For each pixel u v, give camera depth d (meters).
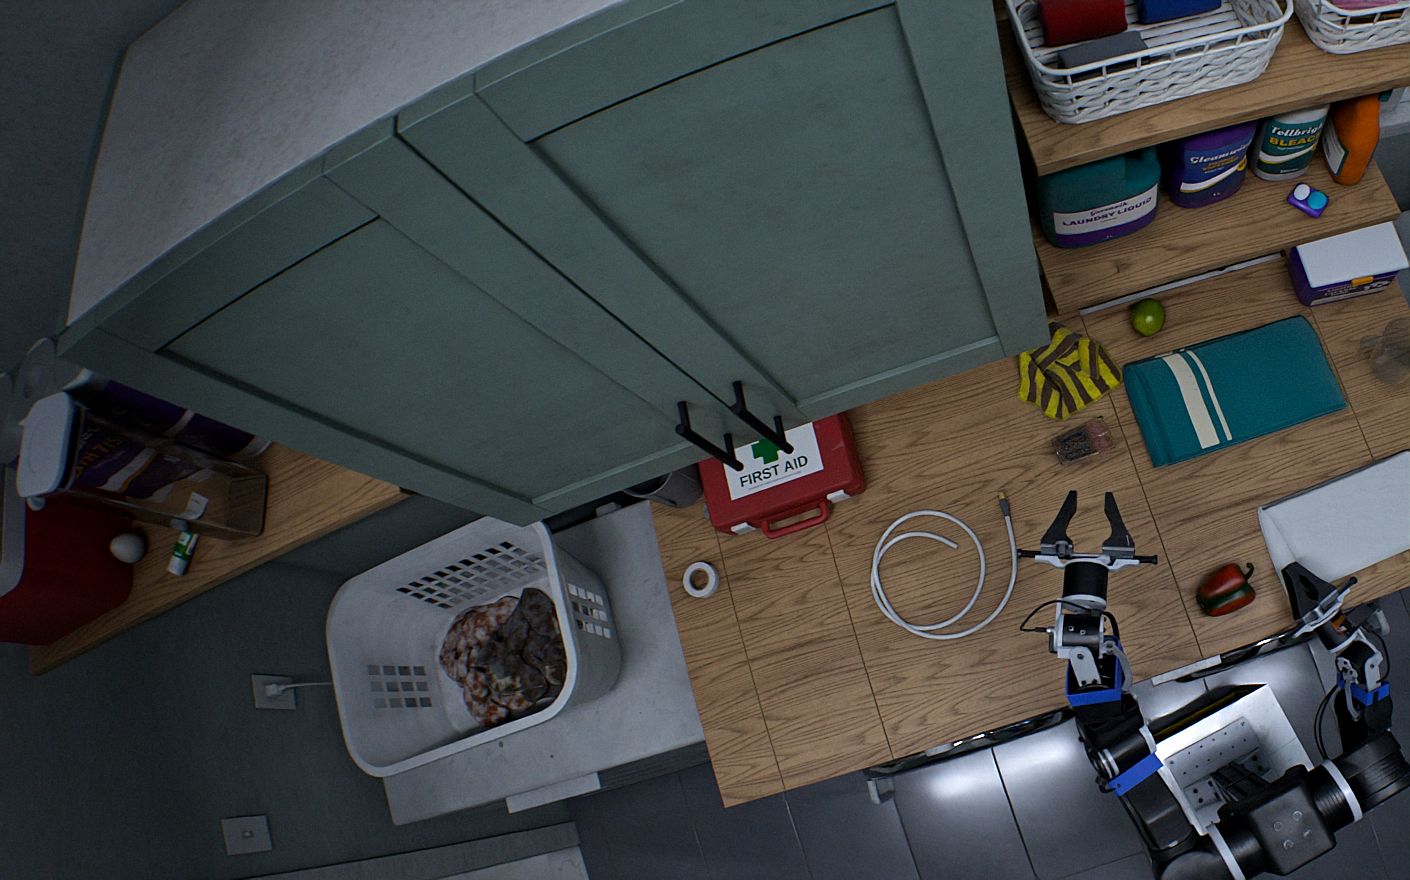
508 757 1.567
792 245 0.740
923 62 0.571
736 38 0.486
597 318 0.710
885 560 1.526
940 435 1.575
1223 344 1.598
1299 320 1.609
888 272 0.844
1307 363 1.577
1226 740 1.957
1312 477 1.564
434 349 0.654
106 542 0.789
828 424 1.489
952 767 2.399
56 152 0.487
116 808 0.906
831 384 1.041
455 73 0.430
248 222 0.416
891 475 1.558
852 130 0.625
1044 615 1.509
